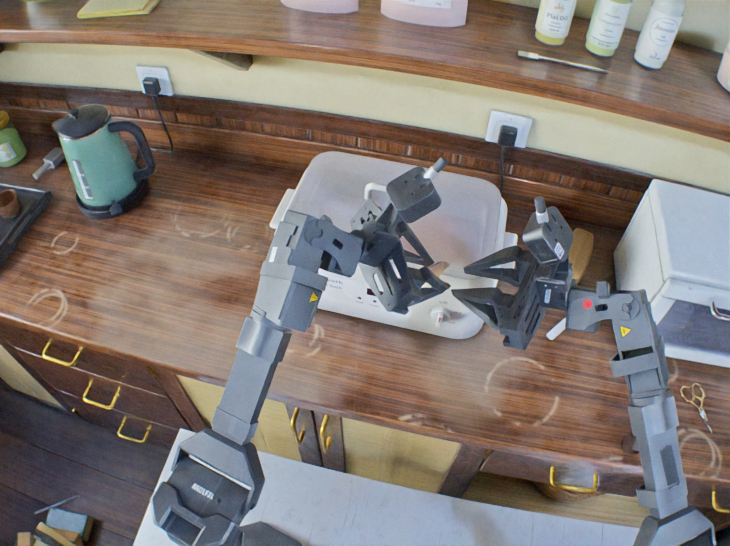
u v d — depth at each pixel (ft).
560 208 3.805
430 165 3.793
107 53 3.636
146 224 3.766
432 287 2.079
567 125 3.304
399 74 3.318
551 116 3.284
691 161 3.236
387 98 3.485
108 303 3.343
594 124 3.242
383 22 2.539
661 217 2.860
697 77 2.394
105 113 3.425
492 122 3.404
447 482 3.874
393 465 3.893
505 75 2.287
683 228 2.808
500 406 2.987
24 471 5.296
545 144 3.465
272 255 1.819
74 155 3.393
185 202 3.904
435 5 2.420
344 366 3.124
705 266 2.644
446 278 2.848
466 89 3.290
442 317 2.951
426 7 2.445
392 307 1.918
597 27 2.325
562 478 3.342
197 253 3.610
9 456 5.384
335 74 3.424
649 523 1.706
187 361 3.112
